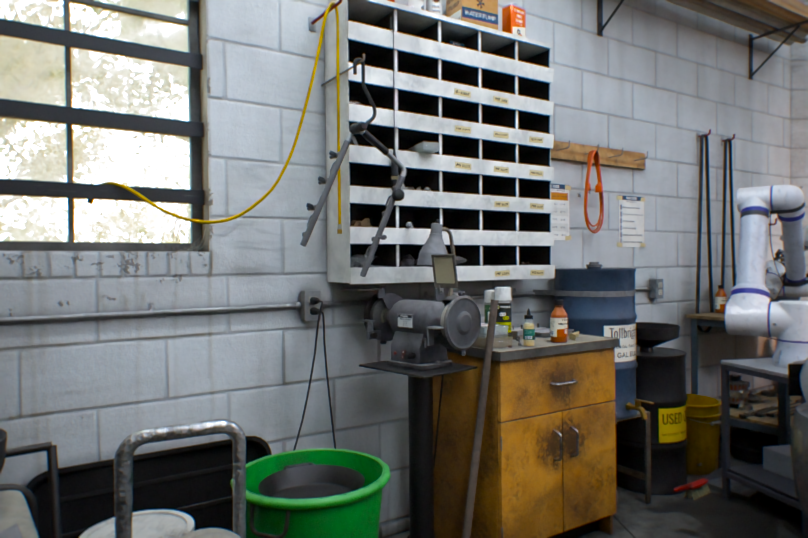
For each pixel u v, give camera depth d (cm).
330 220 229.0
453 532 236.4
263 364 218.7
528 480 220.2
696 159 365.7
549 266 268.9
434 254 203.9
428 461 216.2
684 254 359.2
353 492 173.2
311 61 228.9
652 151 342.4
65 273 184.9
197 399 206.2
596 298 267.4
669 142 351.0
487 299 243.4
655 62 344.0
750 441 360.3
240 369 214.2
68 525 183.6
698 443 315.8
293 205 224.9
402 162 227.2
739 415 331.6
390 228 224.0
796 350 262.7
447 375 238.4
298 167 226.1
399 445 250.5
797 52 426.4
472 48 252.8
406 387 252.3
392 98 229.1
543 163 275.0
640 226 336.6
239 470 159.1
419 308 211.9
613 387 245.9
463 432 230.4
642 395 291.9
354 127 199.6
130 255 194.7
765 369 261.1
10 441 177.6
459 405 232.2
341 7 219.2
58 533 135.1
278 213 221.8
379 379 245.2
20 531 93.3
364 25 217.7
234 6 213.0
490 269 250.3
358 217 239.3
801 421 201.9
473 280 246.2
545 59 273.3
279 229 222.0
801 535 247.8
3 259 176.4
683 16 357.9
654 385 290.1
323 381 231.9
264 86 218.9
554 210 299.8
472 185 253.8
